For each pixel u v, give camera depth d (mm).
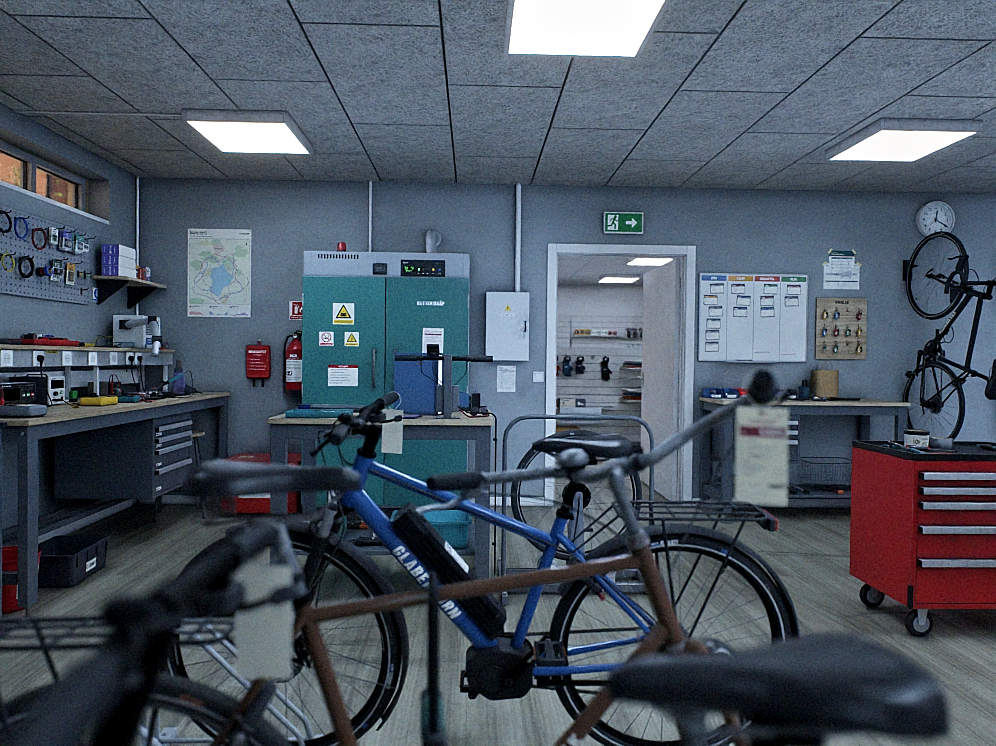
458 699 2307
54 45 3023
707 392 5242
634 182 5236
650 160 4656
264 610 828
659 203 5366
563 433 3448
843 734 555
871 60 3079
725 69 3192
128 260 4774
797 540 4418
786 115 3778
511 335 5242
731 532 4606
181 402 4386
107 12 2726
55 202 4227
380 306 4733
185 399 4447
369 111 3790
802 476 5437
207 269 5268
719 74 3248
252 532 774
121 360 4465
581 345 12375
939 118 3797
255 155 4645
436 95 3548
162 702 1023
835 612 3152
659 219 5368
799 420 4895
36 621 1080
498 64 3166
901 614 3136
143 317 4773
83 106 3764
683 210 5372
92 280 4646
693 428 1167
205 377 5284
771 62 3112
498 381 5350
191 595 582
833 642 606
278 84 3428
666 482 5690
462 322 4752
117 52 3086
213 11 2709
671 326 5595
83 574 3471
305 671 2500
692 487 5412
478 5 2639
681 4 2615
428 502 4766
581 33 2721
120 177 4998
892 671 541
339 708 1054
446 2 2620
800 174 4960
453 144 4382
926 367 5171
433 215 5315
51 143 4180
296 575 1059
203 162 4828
